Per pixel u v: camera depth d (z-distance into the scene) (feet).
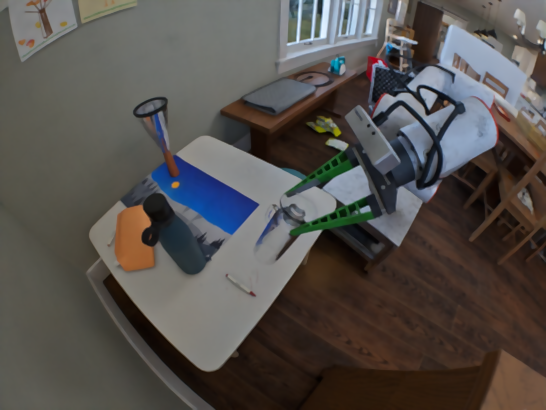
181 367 2.500
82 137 1.972
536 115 5.446
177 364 2.521
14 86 0.868
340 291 3.244
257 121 3.385
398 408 0.683
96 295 2.573
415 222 4.005
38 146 1.481
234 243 1.938
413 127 0.735
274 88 3.935
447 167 0.696
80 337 1.360
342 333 2.843
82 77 1.567
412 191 2.513
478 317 2.622
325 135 5.638
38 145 1.476
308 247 1.918
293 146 5.312
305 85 3.992
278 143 5.375
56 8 0.738
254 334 2.867
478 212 4.161
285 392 2.341
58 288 1.630
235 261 1.837
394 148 0.782
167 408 1.483
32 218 1.699
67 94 1.521
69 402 0.569
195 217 2.088
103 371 1.237
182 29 2.211
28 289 1.050
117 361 1.603
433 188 2.266
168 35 2.122
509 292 2.742
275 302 3.162
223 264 1.818
